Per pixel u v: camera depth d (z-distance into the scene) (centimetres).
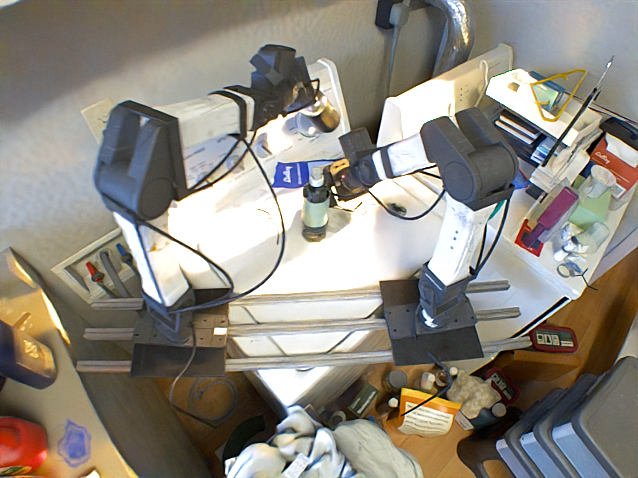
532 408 106.3
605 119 113.2
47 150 68.6
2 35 49.4
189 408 145.5
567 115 93.3
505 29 124.0
